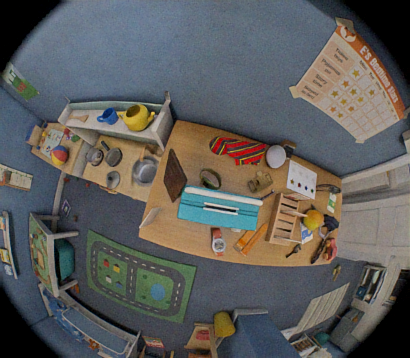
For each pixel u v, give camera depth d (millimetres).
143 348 633
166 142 438
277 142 409
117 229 1048
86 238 996
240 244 343
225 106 328
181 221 355
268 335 498
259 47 143
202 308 922
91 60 181
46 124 567
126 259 989
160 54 196
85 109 398
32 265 415
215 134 412
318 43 79
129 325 788
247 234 351
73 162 534
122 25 108
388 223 273
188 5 84
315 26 53
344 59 69
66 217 1015
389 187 361
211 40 153
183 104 359
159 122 336
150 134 380
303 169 403
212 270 1019
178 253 1040
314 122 254
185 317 886
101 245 994
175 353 699
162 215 356
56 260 792
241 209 265
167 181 329
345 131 213
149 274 975
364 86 78
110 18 80
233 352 477
